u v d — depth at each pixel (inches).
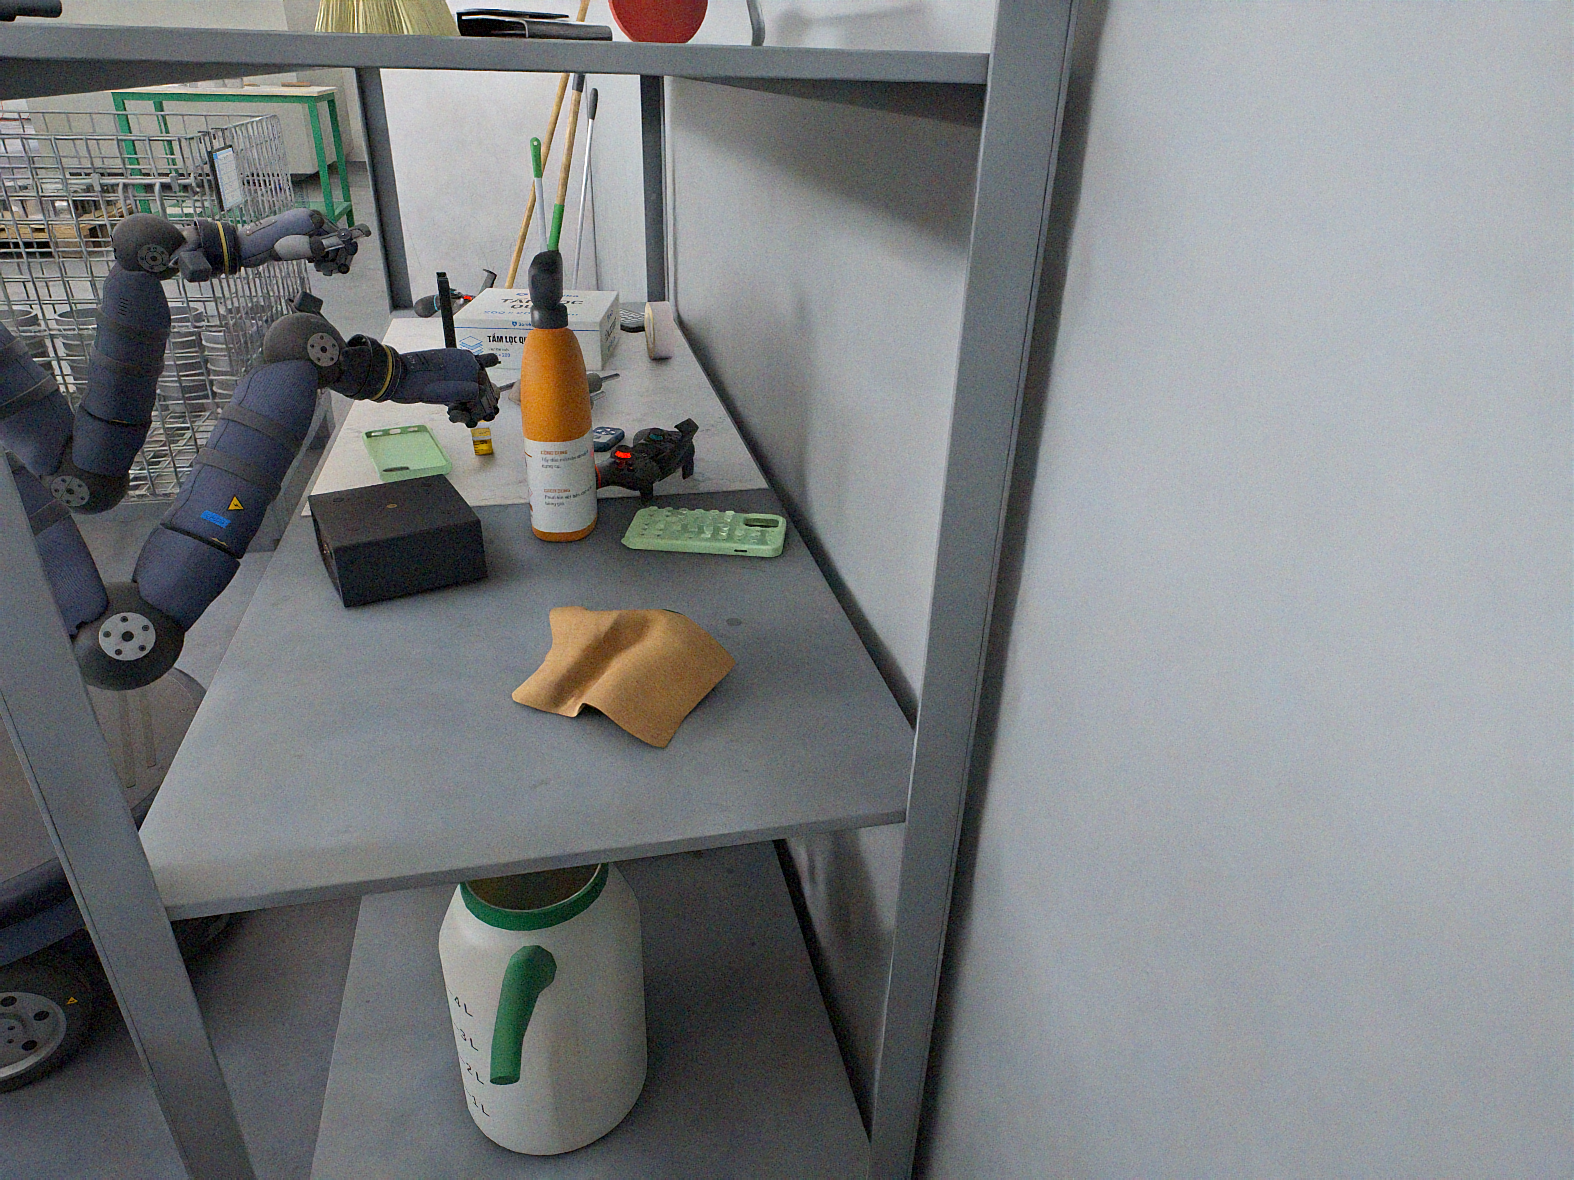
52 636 18.18
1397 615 12.34
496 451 46.30
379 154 67.17
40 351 98.34
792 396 41.93
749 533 38.19
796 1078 38.59
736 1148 36.05
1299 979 14.58
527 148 160.71
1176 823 17.29
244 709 28.00
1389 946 12.89
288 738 26.88
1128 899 19.03
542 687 28.19
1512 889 11.10
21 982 40.42
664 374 58.17
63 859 20.31
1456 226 11.12
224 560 35.41
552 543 37.96
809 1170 35.40
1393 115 11.81
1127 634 18.32
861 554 34.13
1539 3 10.02
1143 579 17.67
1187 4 15.27
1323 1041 14.20
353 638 31.50
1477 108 10.76
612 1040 34.41
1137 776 18.38
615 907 33.65
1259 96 13.93
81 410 47.08
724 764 26.38
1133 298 17.28
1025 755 22.90
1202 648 16.19
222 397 96.06
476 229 164.54
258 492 36.20
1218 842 16.19
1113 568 18.60
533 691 28.28
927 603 28.30
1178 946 17.53
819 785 25.72
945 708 23.57
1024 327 19.57
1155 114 16.26
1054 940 22.22
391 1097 37.45
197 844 23.24
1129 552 18.04
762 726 27.93
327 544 34.32
